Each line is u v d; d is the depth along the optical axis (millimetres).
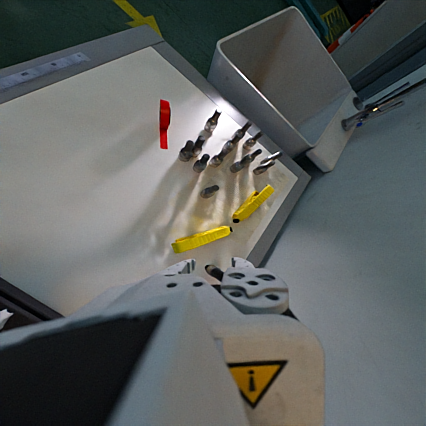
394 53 1016
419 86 366
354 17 2778
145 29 293
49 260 202
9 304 154
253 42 428
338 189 381
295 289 272
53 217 208
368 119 425
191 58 1285
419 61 982
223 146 328
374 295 192
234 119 363
